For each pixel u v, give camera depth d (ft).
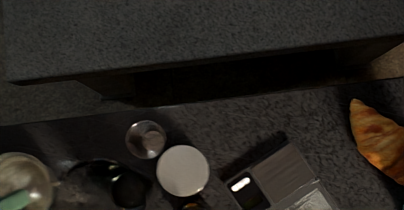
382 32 2.696
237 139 1.644
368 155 1.552
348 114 1.657
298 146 1.638
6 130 1.655
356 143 1.638
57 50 2.689
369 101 1.665
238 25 2.709
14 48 2.693
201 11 2.726
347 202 1.603
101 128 1.654
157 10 2.729
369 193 1.608
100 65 2.672
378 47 3.425
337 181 1.616
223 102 1.667
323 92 1.672
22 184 1.594
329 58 4.186
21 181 1.591
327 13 2.718
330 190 1.610
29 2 2.743
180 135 1.648
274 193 1.567
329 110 1.660
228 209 1.601
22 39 2.703
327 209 1.594
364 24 2.705
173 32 2.704
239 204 1.568
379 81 1.678
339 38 2.691
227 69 4.174
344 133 1.645
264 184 1.573
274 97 1.669
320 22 2.709
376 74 4.157
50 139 1.648
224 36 2.698
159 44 2.692
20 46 2.695
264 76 4.160
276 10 2.724
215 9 2.727
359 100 1.619
